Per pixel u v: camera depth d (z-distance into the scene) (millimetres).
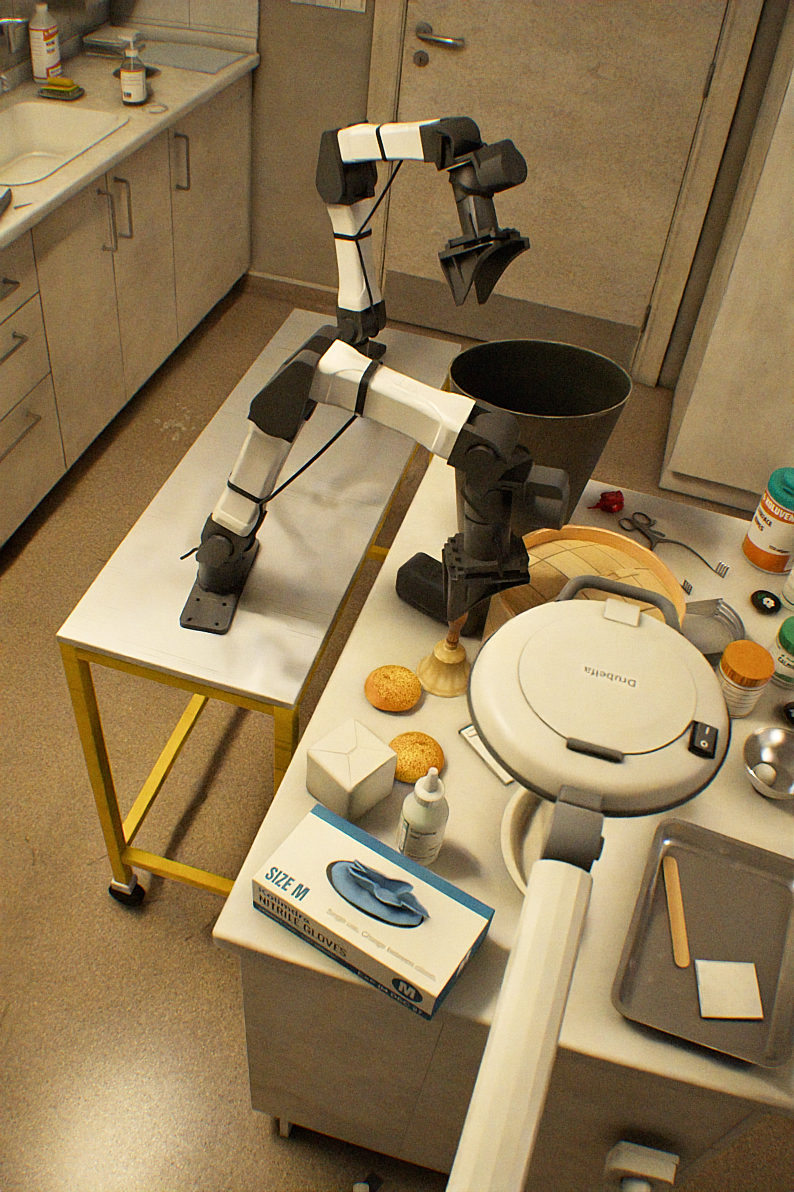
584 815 692
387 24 2917
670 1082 1063
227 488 1349
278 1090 1525
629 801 722
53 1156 1633
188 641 1432
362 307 1809
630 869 1236
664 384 3488
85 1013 1824
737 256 2475
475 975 1124
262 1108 1620
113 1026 1813
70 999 1841
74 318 2562
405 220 3359
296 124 3237
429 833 1162
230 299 3672
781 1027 1083
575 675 776
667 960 1150
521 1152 549
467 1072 1250
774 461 2836
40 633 2475
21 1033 1783
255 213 3506
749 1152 1725
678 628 852
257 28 3038
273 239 3557
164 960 1916
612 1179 1233
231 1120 1712
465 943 1079
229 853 2095
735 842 1240
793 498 1540
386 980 1077
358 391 1168
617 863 1240
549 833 683
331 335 1190
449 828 1259
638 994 1118
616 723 747
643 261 3208
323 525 1626
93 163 2396
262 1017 1323
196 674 1391
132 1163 1641
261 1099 1586
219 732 2312
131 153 2535
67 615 2524
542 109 2973
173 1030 1819
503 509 1220
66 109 2662
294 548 1583
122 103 2707
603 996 1115
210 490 1665
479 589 1299
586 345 3474
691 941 1169
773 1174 1696
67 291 2489
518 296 3427
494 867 1225
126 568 1523
